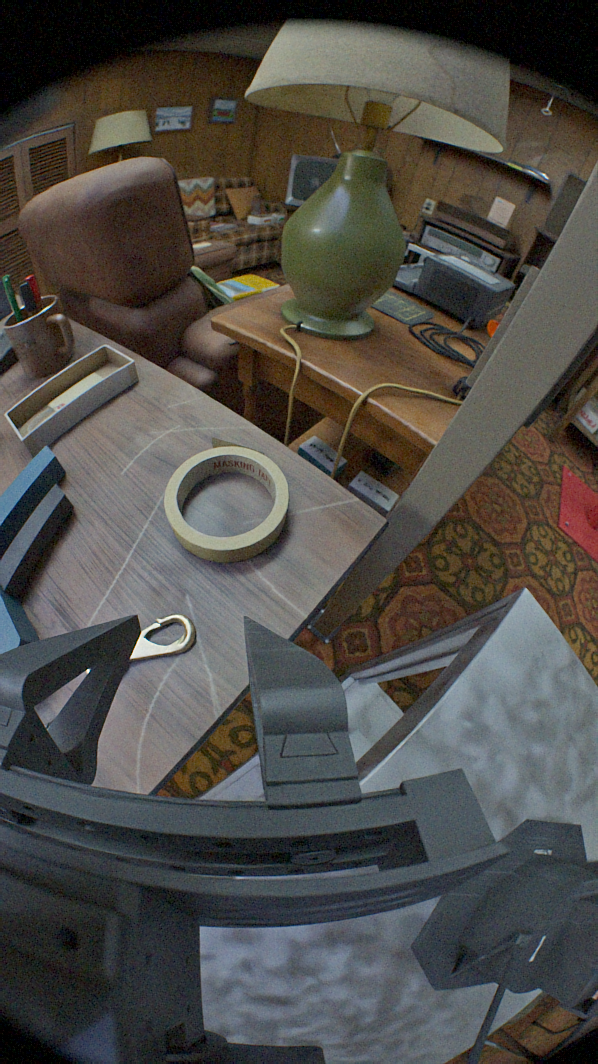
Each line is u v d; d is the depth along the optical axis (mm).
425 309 547
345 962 143
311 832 51
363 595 635
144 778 188
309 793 58
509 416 227
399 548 460
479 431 257
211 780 793
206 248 831
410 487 366
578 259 100
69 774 76
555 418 1751
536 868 165
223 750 832
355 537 283
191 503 274
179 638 231
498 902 149
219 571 255
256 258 1781
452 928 154
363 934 158
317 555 272
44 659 76
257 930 153
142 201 269
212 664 228
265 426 928
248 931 151
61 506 234
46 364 305
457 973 105
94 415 301
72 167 627
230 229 1474
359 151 186
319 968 138
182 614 233
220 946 141
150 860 56
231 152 1221
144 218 302
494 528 1258
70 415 280
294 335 429
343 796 58
